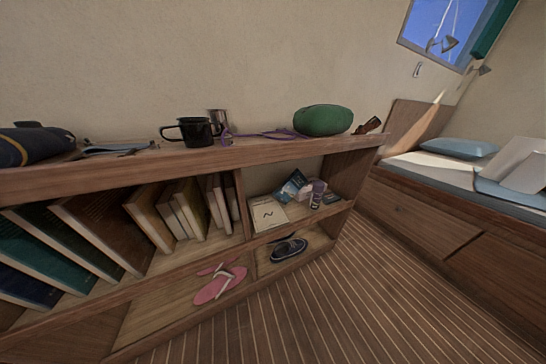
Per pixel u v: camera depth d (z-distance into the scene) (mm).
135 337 448
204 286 592
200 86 373
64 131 246
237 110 446
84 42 258
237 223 516
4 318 246
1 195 138
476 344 490
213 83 383
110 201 290
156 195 374
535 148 572
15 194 142
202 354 464
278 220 517
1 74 232
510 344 487
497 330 522
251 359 458
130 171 181
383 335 515
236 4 326
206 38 332
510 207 524
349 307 591
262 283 614
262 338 503
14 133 175
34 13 220
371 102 719
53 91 268
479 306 593
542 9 850
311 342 497
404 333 519
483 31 831
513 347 480
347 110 452
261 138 410
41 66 248
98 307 277
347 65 546
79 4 236
